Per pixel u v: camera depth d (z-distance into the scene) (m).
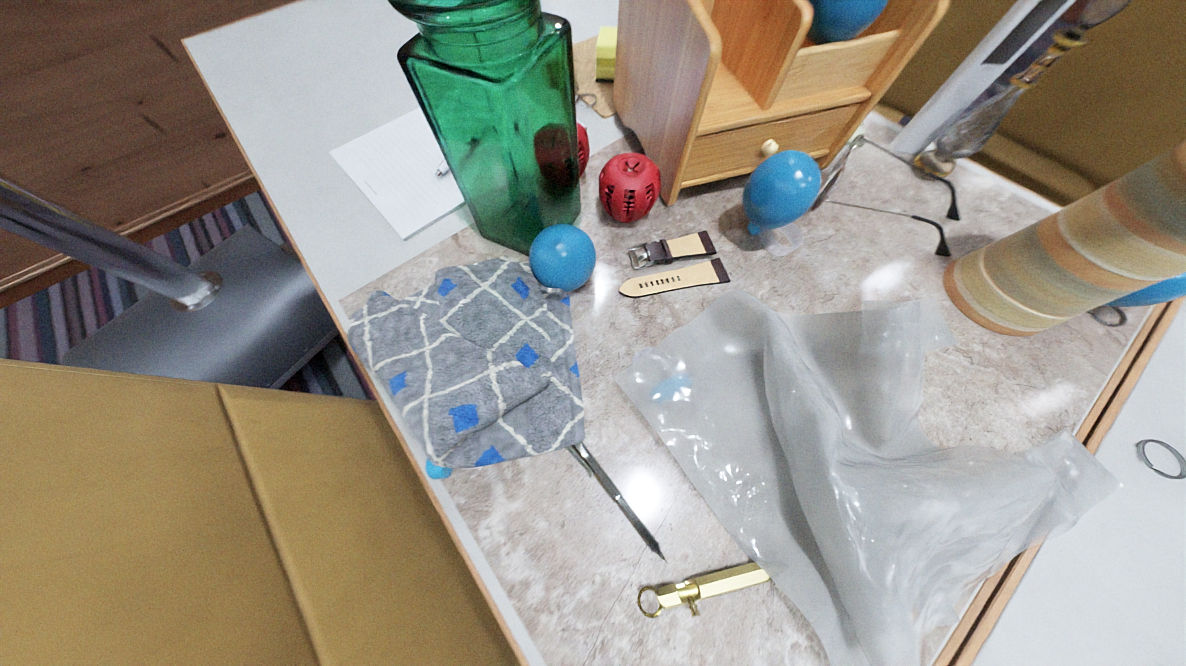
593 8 0.568
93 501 0.169
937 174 0.370
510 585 0.231
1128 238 0.219
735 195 0.380
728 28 0.317
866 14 0.256
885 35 0.281
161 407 0.226
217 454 0.234
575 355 0.296
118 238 0.652
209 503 0.209
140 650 0.148
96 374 0.210
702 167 0.338
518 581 0.232
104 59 0.999
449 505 0.253
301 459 0.288
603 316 0.318
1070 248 0.243
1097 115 0.629
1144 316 0.307
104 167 1.144
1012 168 0.785
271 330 0.836
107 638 0.144
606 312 0.319
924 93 0.727
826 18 0.265
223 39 0.549
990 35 0.302
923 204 0.369
